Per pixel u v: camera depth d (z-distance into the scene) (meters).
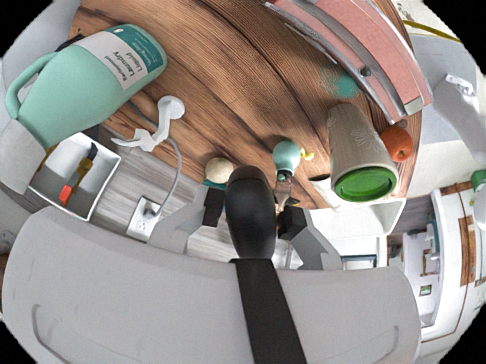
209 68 0.185
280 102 0.219
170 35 0.134
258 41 0.137
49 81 0.053
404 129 0.158
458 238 0.661
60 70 0.056
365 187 0.155
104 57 0.088
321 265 0.063
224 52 0.159
